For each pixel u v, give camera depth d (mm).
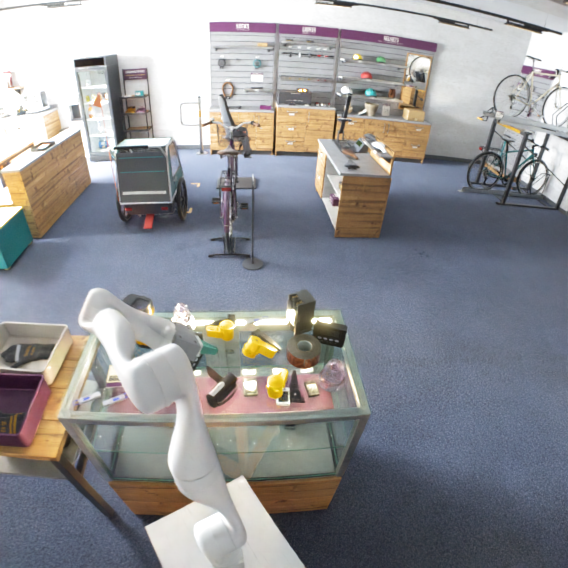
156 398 506
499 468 1803
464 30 5269
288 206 4452
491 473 1781
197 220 4038
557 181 5209
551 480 1713
